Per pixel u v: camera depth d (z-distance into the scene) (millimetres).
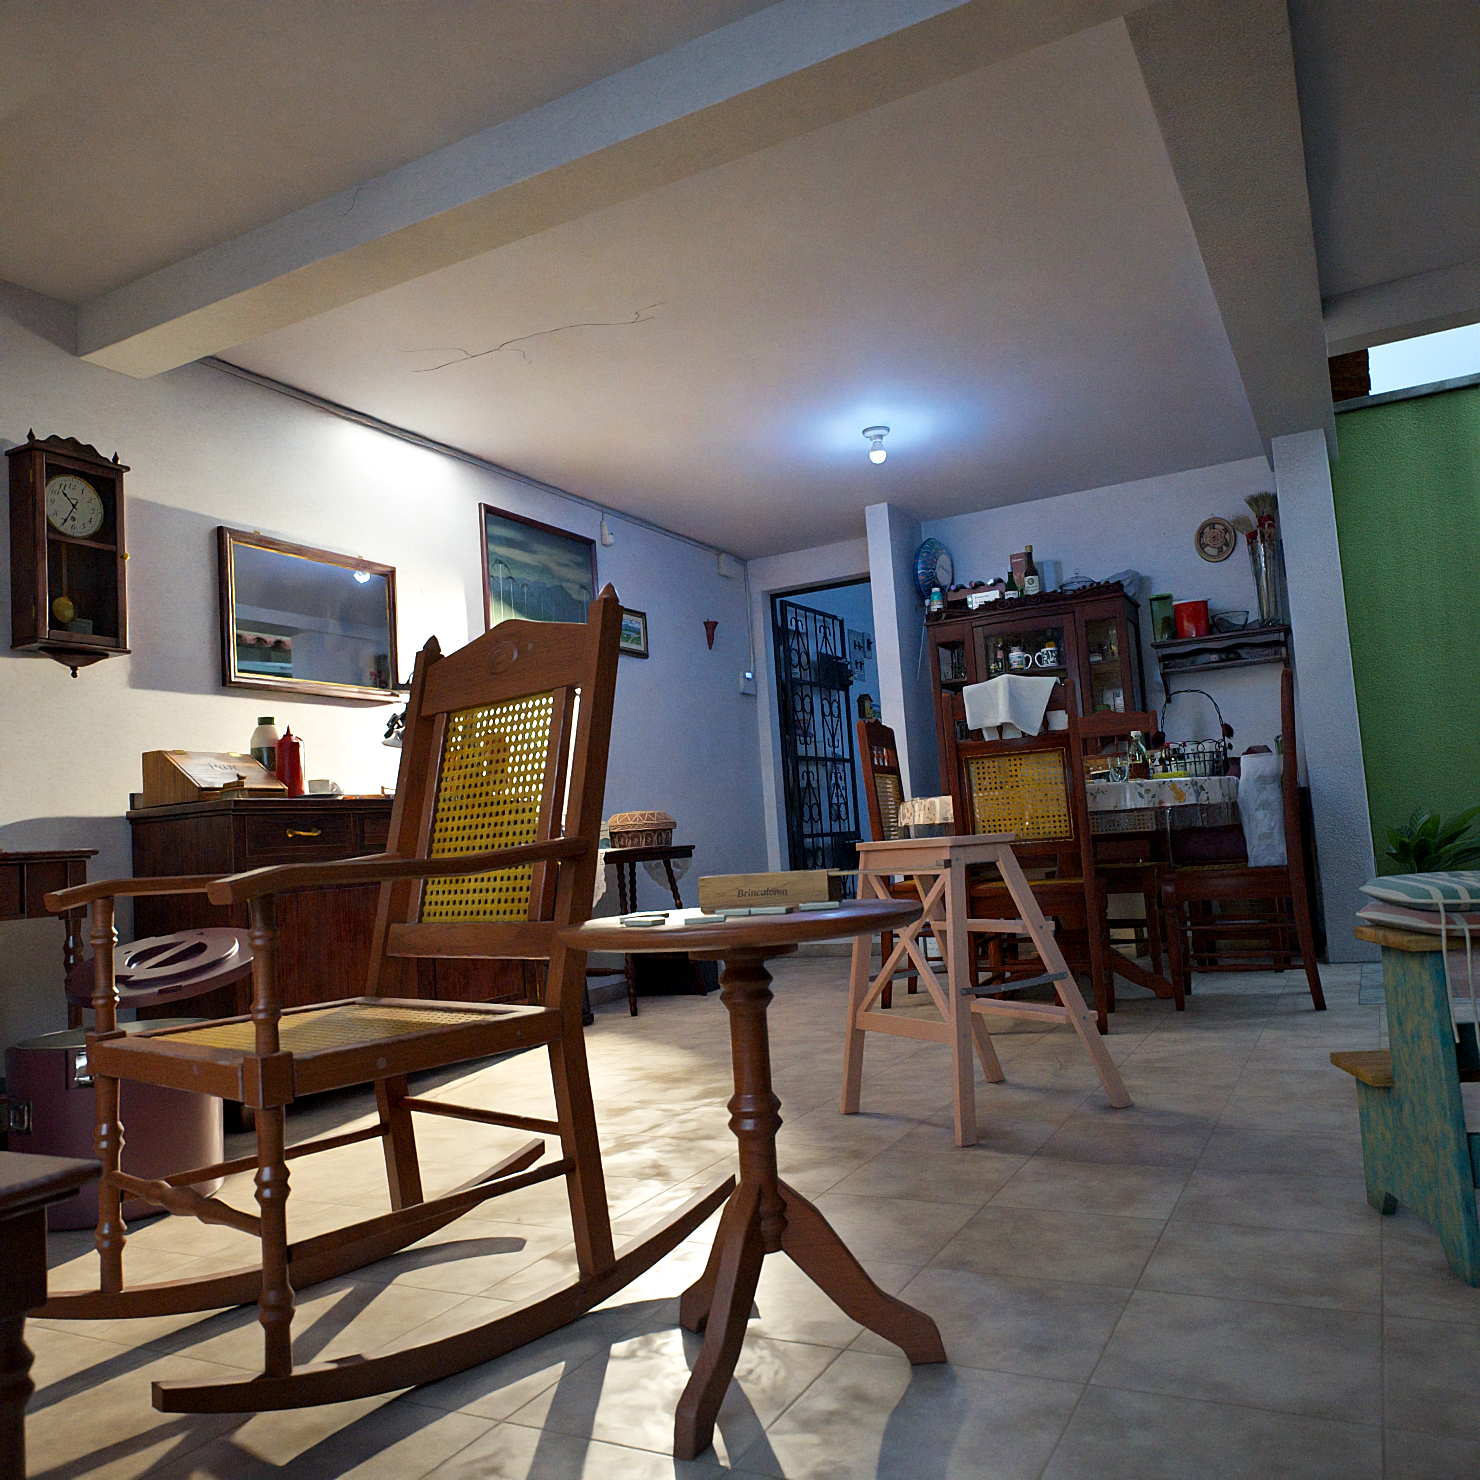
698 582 6379
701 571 6421
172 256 3119
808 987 5262
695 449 4920
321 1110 3290
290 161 2741
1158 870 4595
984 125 2792
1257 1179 2092
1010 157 2934
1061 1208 2010
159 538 3512
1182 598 5708
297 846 3301
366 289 3060
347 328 3603
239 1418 1443
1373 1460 1176
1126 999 4266
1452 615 5315
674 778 5954
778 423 4684
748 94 2374
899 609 5901
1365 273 3719
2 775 3040
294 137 2653
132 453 3462
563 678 1890
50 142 2610
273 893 1414
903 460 5260
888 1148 2472
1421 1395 1297
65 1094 2304
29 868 2674
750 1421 1345
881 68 2323
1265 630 5347
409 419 4369
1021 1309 1603
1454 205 3330
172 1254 2102
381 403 4201
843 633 7662
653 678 5875
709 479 5335
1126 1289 1646
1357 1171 2097
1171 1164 2218
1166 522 5758
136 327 3220
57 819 3154
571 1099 1702
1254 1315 1532
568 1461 1285
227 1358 1627
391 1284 1872
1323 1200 1957
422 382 4044
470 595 4722
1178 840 4921
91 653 3207
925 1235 1924
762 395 4379
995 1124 2608
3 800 3035
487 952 1858
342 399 4141
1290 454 4996
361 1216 2252
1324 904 4863
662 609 6019
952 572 6248
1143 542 5804
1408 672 5385
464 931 1911
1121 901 5778
